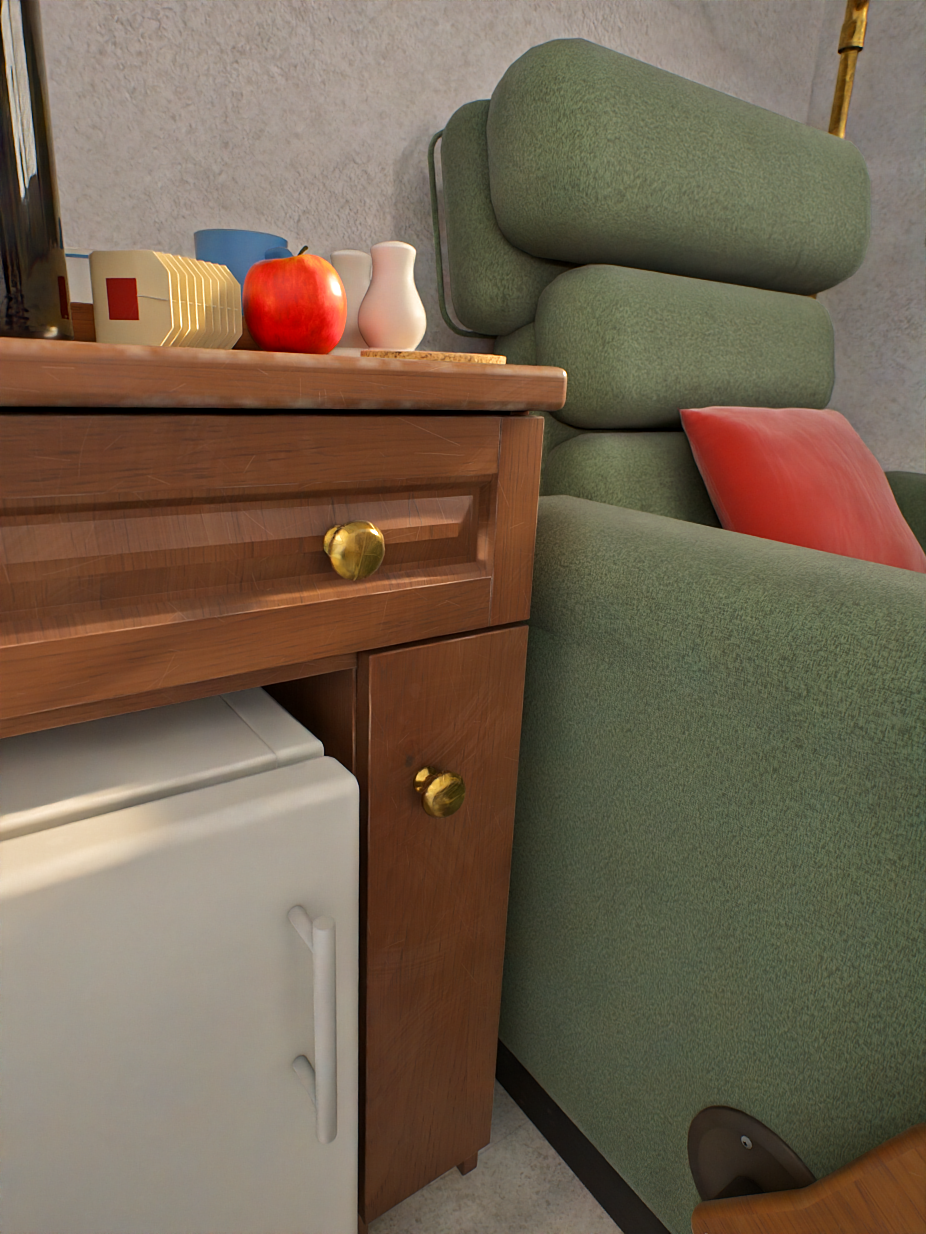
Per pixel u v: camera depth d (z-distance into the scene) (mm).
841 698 422
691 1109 568
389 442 449
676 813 539
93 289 437
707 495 869
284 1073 467
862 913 435
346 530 418
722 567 500
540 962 699
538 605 622
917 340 1154
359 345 590
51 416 347
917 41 1099
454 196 785
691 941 544
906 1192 380
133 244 743
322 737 558
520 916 715
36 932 354
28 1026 364
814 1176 487
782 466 776
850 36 1017
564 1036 685
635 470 800
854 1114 457
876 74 1149
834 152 906
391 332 537
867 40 1152
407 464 461
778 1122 504
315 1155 503
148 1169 428
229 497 407
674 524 585
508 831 605
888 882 420
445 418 467
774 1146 505
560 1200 715
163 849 380
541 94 686
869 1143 452
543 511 652
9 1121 372
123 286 426
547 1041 708
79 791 413
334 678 526
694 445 798
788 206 856
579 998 659
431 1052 625
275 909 430
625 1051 620
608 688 577
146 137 725
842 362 1250
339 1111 505
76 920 364
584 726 605
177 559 398
